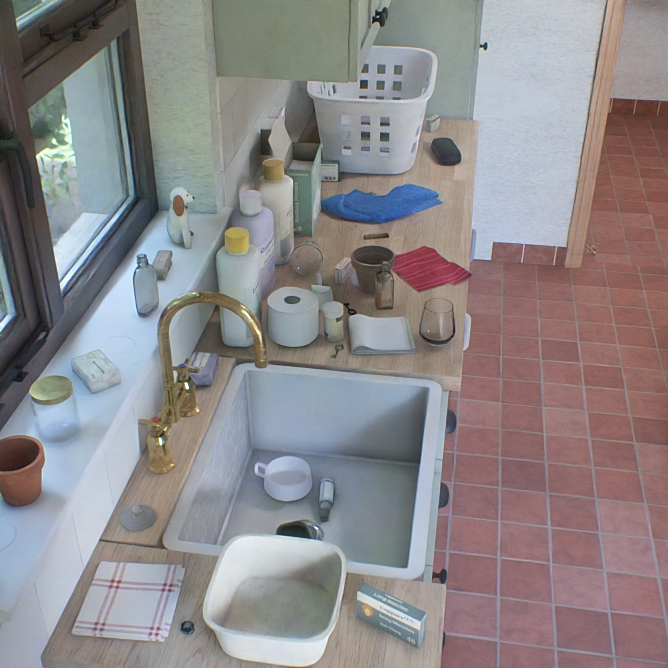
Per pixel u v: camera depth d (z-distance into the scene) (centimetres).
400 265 251.2
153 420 177.5
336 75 212.9
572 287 419.3
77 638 149.6
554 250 431.3
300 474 216.4
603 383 358.3
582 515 299.0
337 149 297.4
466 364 369.2
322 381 211.5
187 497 178.1
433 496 217.7
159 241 218.0
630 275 427.8
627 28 574.5
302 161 272.4
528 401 348.9
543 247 431.4
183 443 189.9
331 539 199.9
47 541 138.6
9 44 151.0
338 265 242.4
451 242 262.6
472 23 324.4
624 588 273.8
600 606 268.2
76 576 158.2
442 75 336.1
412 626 145.8
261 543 156.9
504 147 409.1
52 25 169.9
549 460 321.1
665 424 337.3
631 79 590.9
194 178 225.8
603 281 423.2
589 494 307.0
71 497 146.3
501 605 268.7
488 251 438.2
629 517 298.1
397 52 327.4
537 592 272.6
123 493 177.7
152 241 218.0
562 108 395.4
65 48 171.6
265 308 233.4
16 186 160.5
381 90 333.2
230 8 208.5
